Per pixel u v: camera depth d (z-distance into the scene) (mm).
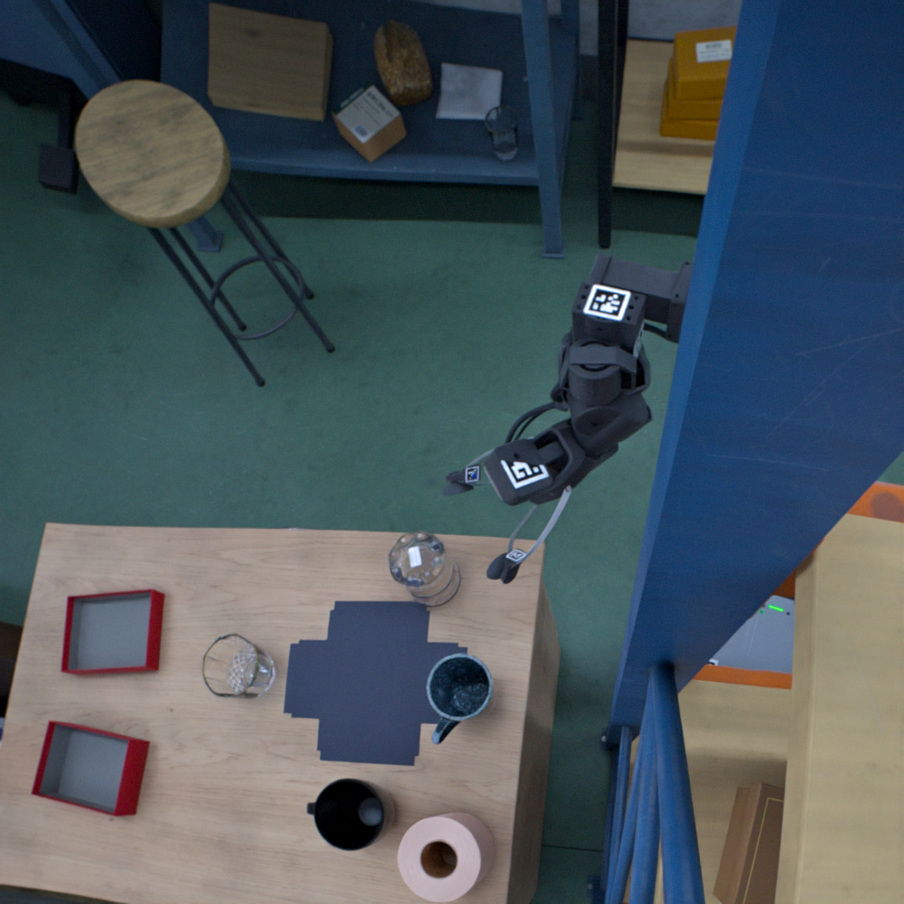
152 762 813
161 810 806
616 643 1458
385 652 827
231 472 1517
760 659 1289
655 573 214
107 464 1526
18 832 803
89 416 1543
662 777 272
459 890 696
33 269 1593
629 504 1494
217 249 1589
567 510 1493
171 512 1507
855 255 71
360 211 1608
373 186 1617
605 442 513
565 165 1479
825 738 182
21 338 1570
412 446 1517
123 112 1071
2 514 1512
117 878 795
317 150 1422
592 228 1593
